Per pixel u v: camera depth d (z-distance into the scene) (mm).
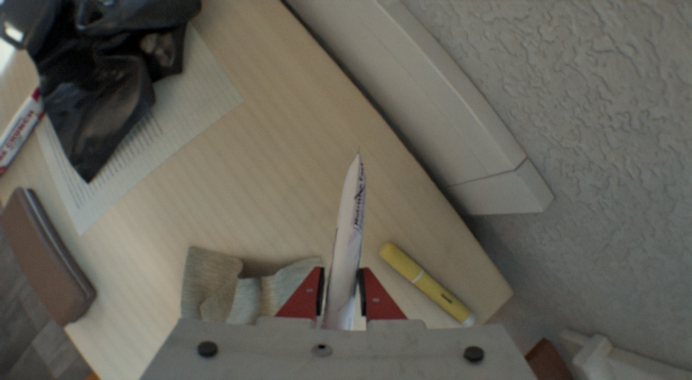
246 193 341
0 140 267
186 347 92
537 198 246
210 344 92
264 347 97
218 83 345
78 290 278
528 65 187
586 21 130
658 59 106
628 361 248
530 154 245
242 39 352
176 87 340
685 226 138
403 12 246
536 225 302
